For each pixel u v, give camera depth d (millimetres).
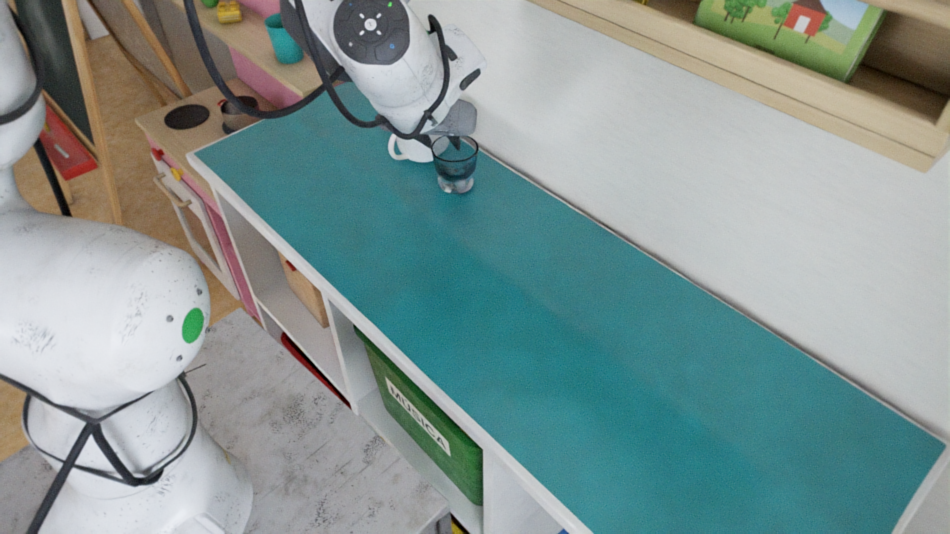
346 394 1221
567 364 820
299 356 1437
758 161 761
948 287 670
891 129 528
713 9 632
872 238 704
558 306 884
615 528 679
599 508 694
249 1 1522
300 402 777
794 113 582
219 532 628
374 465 720
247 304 1859
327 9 618
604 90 882
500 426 763
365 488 702
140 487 552
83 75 1594
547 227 994
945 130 500
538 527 1044
